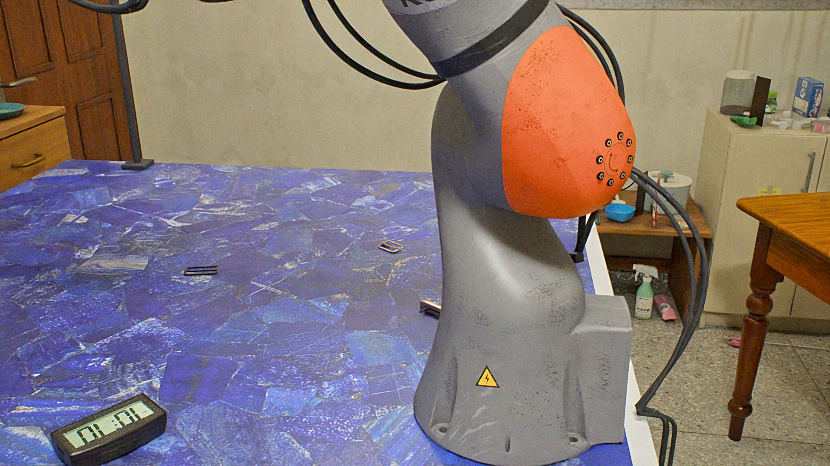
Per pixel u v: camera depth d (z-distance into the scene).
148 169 1.931
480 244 0.860
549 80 0.705
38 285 1.316
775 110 2.967
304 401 0.995
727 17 2.936
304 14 3.164
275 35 3.215
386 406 0.984
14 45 2.453
